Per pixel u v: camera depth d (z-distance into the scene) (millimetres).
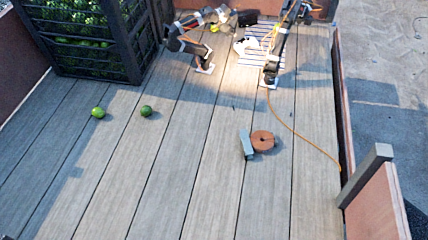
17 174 1339
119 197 1260
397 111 2457
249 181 1296
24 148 1429
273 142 1381
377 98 2556
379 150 892
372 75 2738
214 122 1508
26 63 1617
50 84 1708
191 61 1814
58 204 1245
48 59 1648
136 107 1583
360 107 2495
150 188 1283
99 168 1351
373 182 953
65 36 1484
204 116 1534
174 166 1350
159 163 1362
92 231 1171
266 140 1389
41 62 1722
